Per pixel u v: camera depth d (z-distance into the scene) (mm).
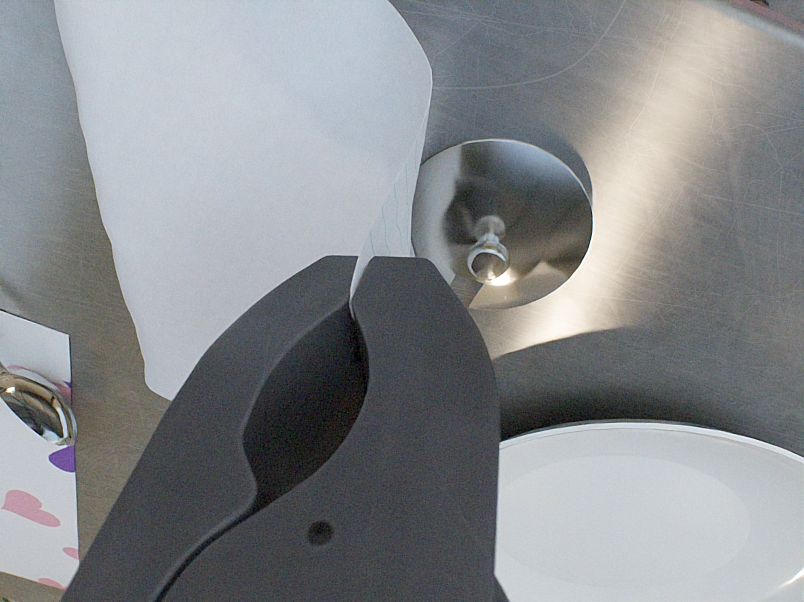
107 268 256
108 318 276
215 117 180
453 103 185
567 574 347
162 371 267
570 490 294
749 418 251
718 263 206
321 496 92
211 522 91
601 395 256
